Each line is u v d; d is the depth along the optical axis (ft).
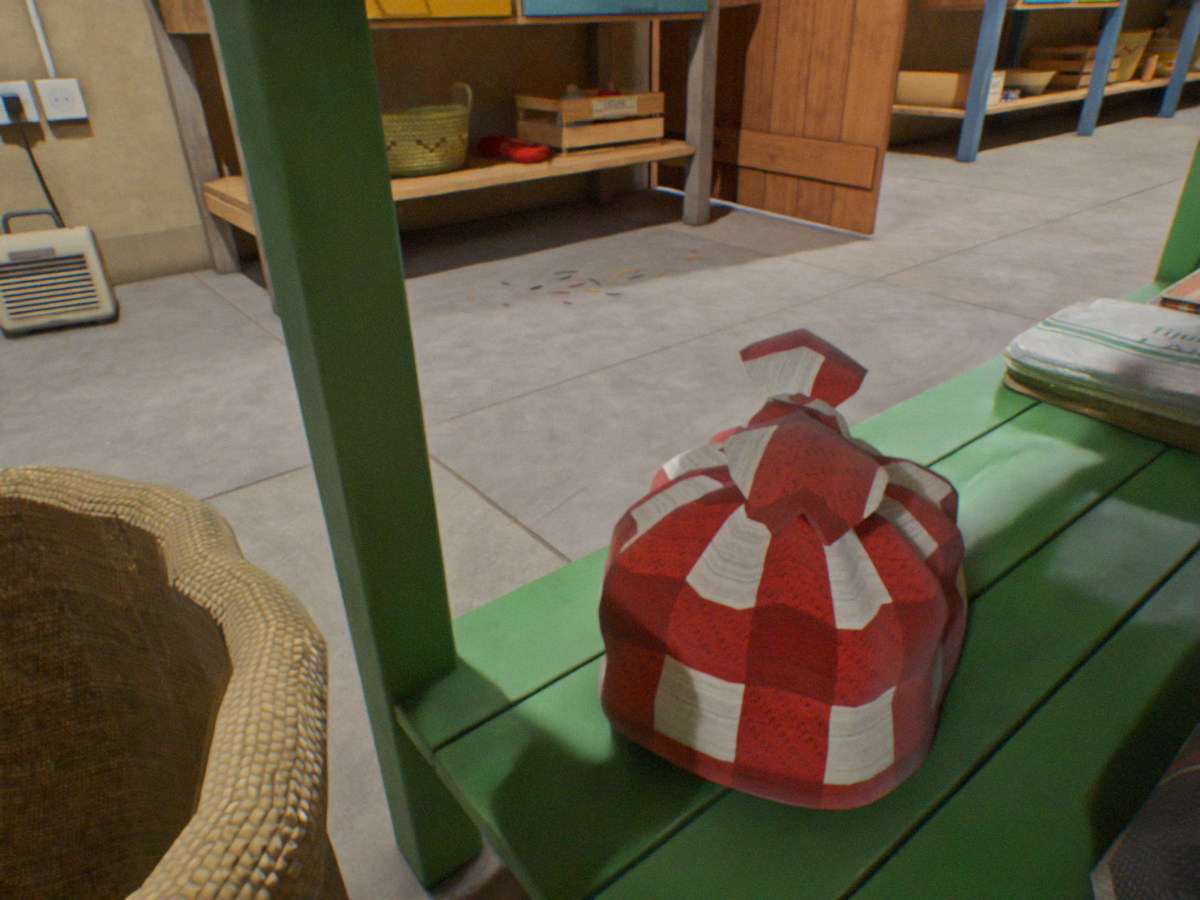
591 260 7.289
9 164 6.190
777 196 8.514
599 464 3.959
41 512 1.109
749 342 5.378
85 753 1.332
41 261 5.644
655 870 1.373
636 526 1.543
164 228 7.009
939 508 1.560
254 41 1.112
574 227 8.448
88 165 6.504
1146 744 1.583
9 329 5.704
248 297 6.527
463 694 1.741
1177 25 16.471
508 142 7.690
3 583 1.168
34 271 5.636
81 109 6.246
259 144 1.222
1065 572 2.069
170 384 4.967
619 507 3.609
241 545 3.417
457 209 8.693
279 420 4.480
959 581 1.622
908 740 1.428
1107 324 3.148
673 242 7.798
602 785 1.527
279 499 3.742
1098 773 1.526
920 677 1.391
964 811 1.460
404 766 1.820
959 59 13.420
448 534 3.456
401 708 1.714
